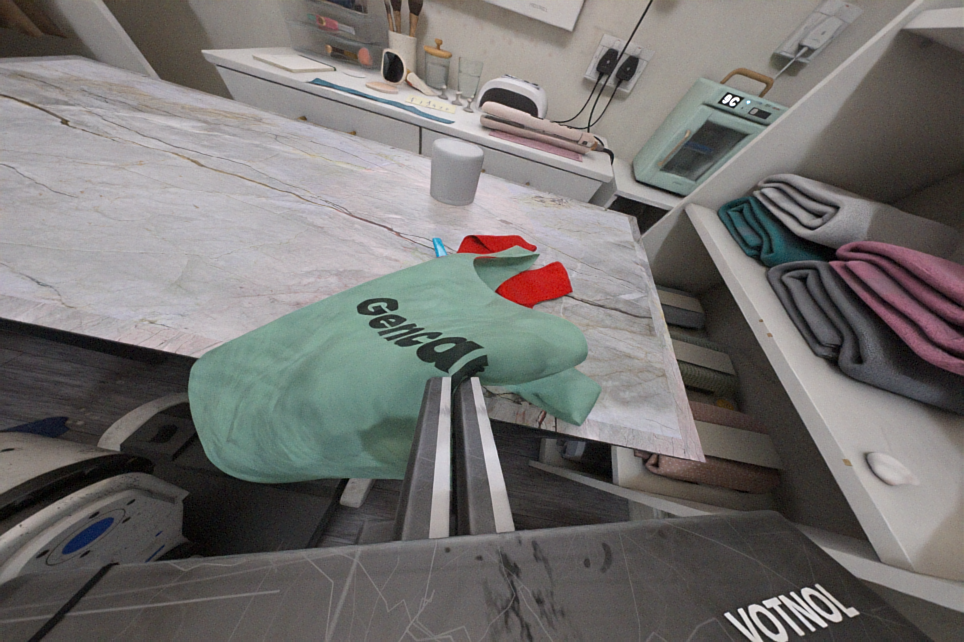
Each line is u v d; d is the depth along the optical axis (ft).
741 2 1.845
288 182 1.194
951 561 0.658
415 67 2.366
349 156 1.470
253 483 1.734
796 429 1.740
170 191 0.995
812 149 1.565
